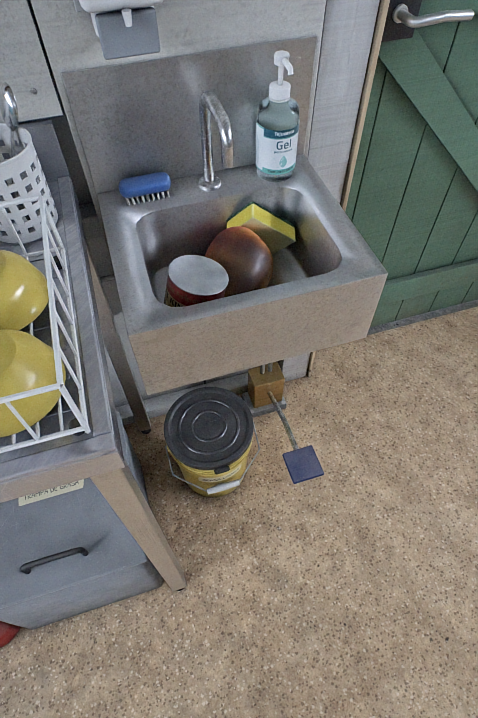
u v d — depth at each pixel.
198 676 1.122
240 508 1.357
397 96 1.015
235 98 0.772
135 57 0.685
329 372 1.631
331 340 0.807
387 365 1.645
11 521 1.034
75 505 1.053
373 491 1.381
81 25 0.636
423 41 0.918
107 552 0.993
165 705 1.090
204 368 0.758
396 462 1.433
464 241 1.491
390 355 1.671
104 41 0.590
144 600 1.220
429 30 0.922
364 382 1.605
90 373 0.554
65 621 1.194
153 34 0.600
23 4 0.600
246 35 0.707
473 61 1.004
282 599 1.217
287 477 1.410
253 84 0.762
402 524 1.324
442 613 1.193
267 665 1.133
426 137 1.125
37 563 0.944
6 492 0.501
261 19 0.696
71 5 0.616
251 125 0.817
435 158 1.185
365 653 1.145
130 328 0.648
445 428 1.499
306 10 0.704
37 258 0.681
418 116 1.072
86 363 0.563
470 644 1.153
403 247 1.424
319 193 0.823
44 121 0.718
